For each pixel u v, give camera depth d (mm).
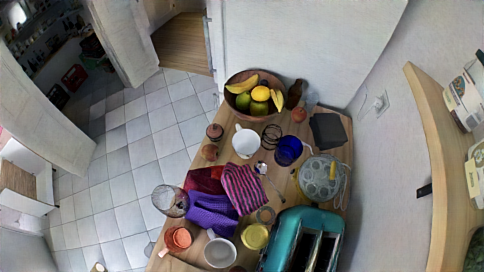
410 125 309
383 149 419
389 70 443
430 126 110
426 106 120
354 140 642
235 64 774
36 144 790
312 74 662
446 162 81
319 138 630
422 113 126
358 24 405
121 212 1284
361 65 521
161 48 2460
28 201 771
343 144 635
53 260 847
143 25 1666
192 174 519
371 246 304
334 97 709
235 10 542
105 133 1693
